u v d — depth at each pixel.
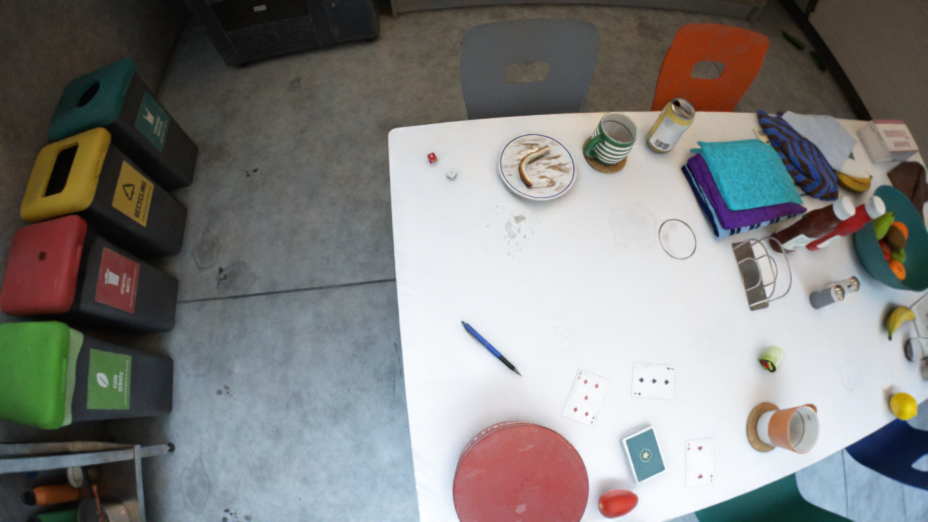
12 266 0.857
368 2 1.613
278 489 1.222
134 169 1.217
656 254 0.721
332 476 1.243
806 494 1.139
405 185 0.774
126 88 1.113
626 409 0.629
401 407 1.324
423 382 0.652
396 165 0.789
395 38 1.897
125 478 1.000
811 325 0.663
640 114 0.831
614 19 1.955
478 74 0.968
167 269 1.500
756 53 0.929
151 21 1.727
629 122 0.719
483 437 0.531
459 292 0.703
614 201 0.758
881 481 1.107
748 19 2.007
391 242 1.523
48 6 0.999
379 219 1.555
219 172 1.651
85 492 0.969
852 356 0.635
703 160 0.736
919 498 1.037
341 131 1.701
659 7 2.001
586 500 0.493
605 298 0.695
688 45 0.930
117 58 1.492
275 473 1.242
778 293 0.688
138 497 0.984
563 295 0.698
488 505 0.494
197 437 1.275
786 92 1.812
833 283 0.668
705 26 0.880
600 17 1.958
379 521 1.192
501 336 0.676
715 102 1.107
